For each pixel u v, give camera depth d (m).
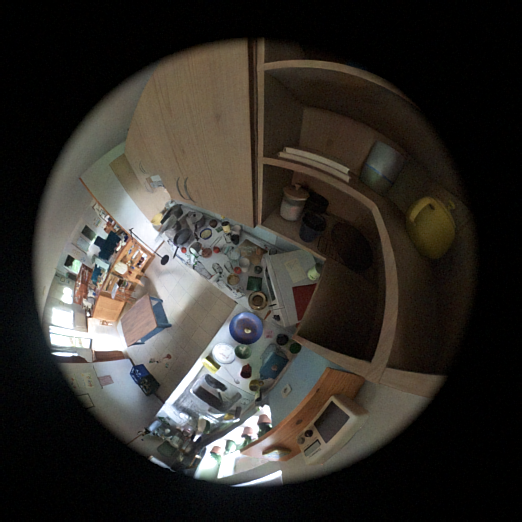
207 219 1.253
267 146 0.174
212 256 1.014
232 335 0.694
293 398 0.265
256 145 0.169
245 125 0.117
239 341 0.675
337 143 0.188
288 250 0.974
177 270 1.916
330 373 0.146
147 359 0.982
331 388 0.120
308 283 0.625
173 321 1.464
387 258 0.078
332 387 0.121
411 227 0.076
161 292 1.694
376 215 0.118
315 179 0.382
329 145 0.215
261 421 0.202
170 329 1.389
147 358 0.994
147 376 0.701
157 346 1.184
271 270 0.670
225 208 0.413
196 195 0.434
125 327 0.883
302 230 0.339
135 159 0.333
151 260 2.034
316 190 0.425
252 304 0.693
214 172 0.273
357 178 0.202
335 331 0.238
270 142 0.170
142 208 1.013
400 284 0.051
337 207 0.422
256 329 0.726
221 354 0.628
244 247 1.029
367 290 0.284
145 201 1.002
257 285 0.883
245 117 0.098
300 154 0.174
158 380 0.799
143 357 0.975
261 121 0.109
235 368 0.581
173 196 0.574
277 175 0.303
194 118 0.103
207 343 1.349
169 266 1.957
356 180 0.182
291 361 0.580
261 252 0.957
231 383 0.511
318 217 0.315
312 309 0.275
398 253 0.068
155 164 0.332
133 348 1.001
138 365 0.755
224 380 0.519
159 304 1.509
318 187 0.406
